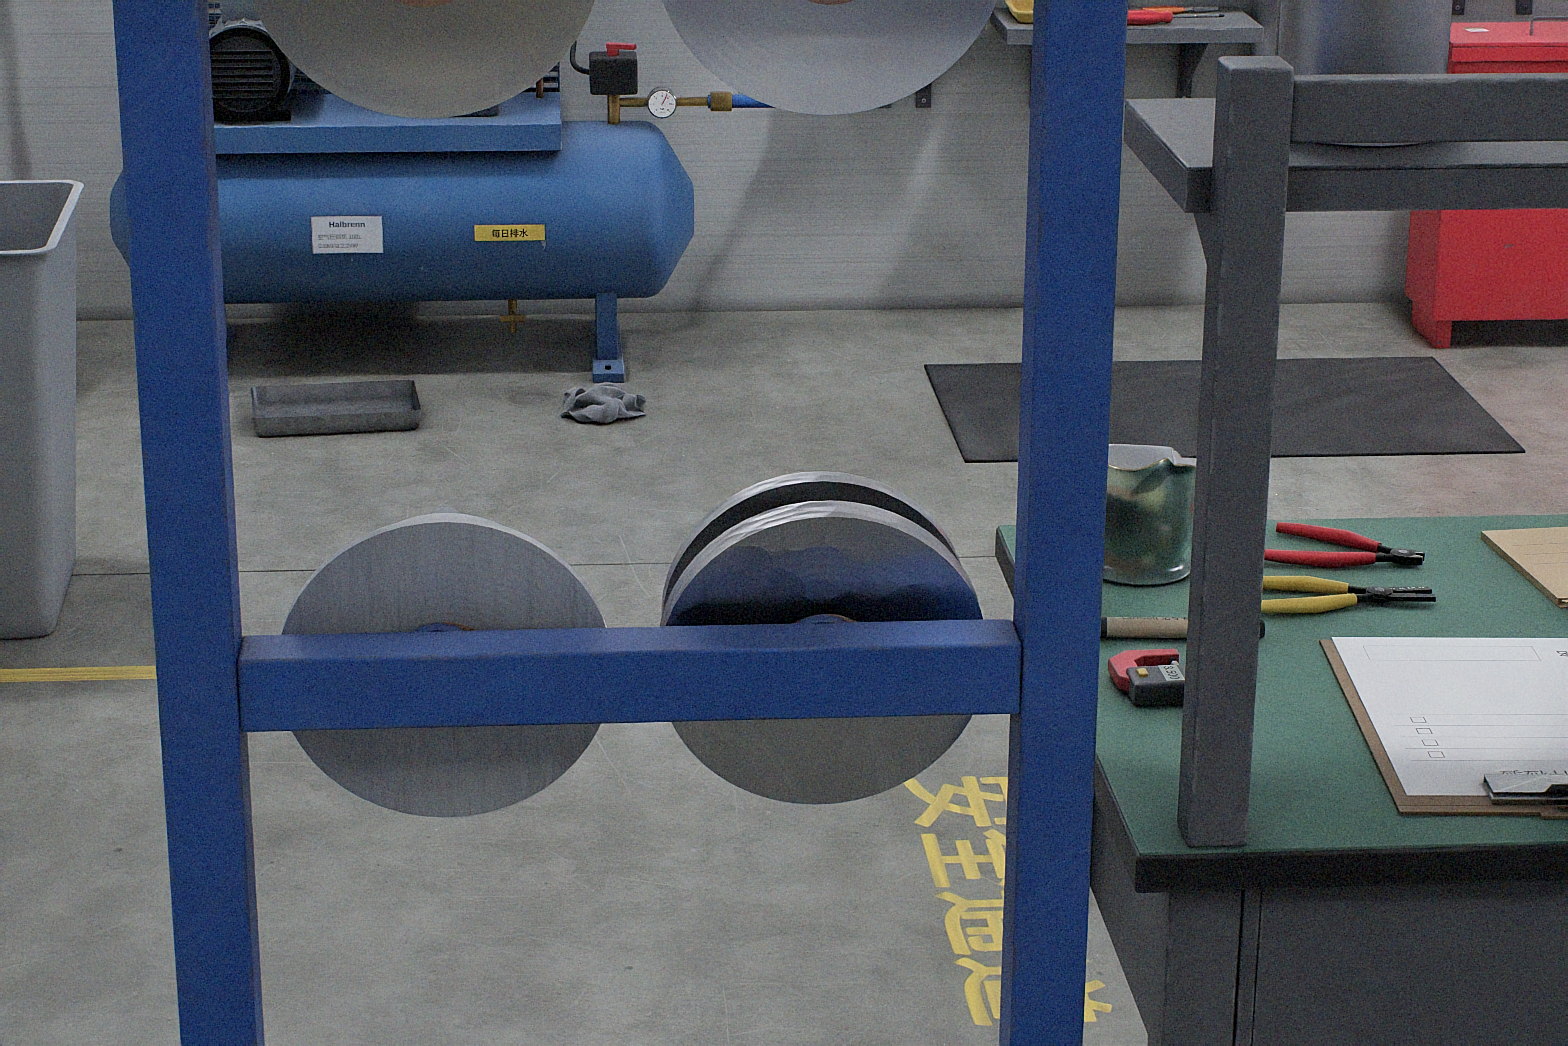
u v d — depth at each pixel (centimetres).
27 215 475.1
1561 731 221.9
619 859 386.7
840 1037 343.7
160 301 185.8
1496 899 209.6
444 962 360.1
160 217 184.1
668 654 196.1
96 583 479.1
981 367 593.1
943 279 633.3
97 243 617.4
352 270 576.0
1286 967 210.1
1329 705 227.2
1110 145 187.1
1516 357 603.8
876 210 627.4
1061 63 185.2
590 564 488.9
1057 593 196.5
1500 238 601.2
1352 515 513.5
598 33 611.2
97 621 463.6
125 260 581.7
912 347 607.8
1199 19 604.4
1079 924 204.4
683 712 197.5
